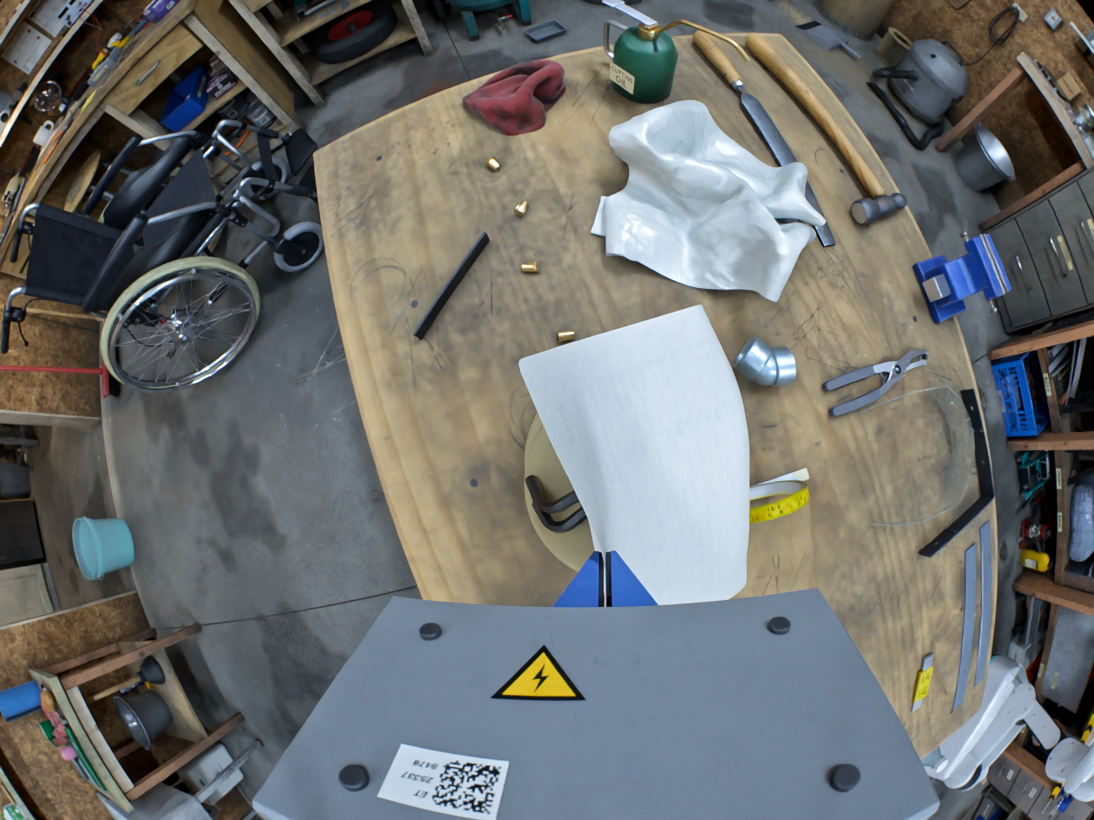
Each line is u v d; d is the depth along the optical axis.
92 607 1.039
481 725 0.072
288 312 1.317
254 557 1.287
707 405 0.241
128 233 0.625
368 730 0.068
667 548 0.238
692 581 0.255
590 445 0.190
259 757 1.258
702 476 0.243
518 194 0.420
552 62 0.389
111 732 0.776
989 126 0.816
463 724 0.072
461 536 0.407
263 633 1.272
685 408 0.237
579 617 0.106
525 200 0.419
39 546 1.480
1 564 1.012
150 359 1.403
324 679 1.238
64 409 1.177
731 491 0.252
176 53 0.627
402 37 1.196
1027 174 0.729
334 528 1.257
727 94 0.403
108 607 1.138
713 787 0.051
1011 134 0.699
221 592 1.300
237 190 0.854
